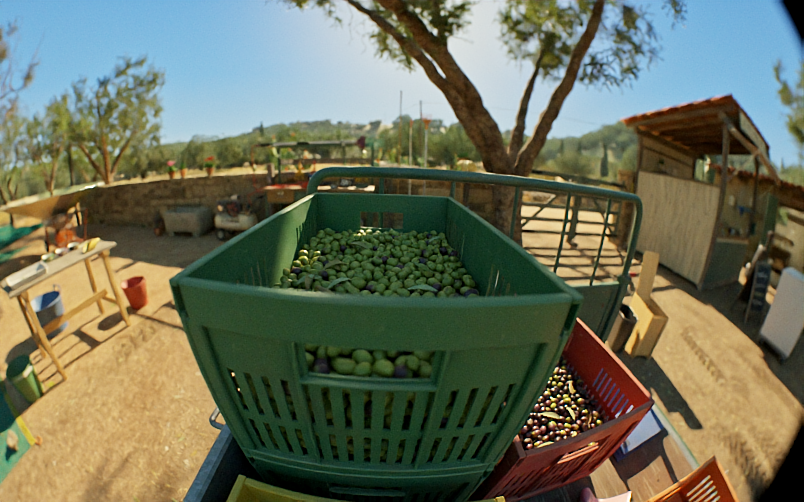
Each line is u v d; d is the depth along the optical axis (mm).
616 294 761
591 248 3915
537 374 196
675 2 656
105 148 5322
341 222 692
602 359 446
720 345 886
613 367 401
